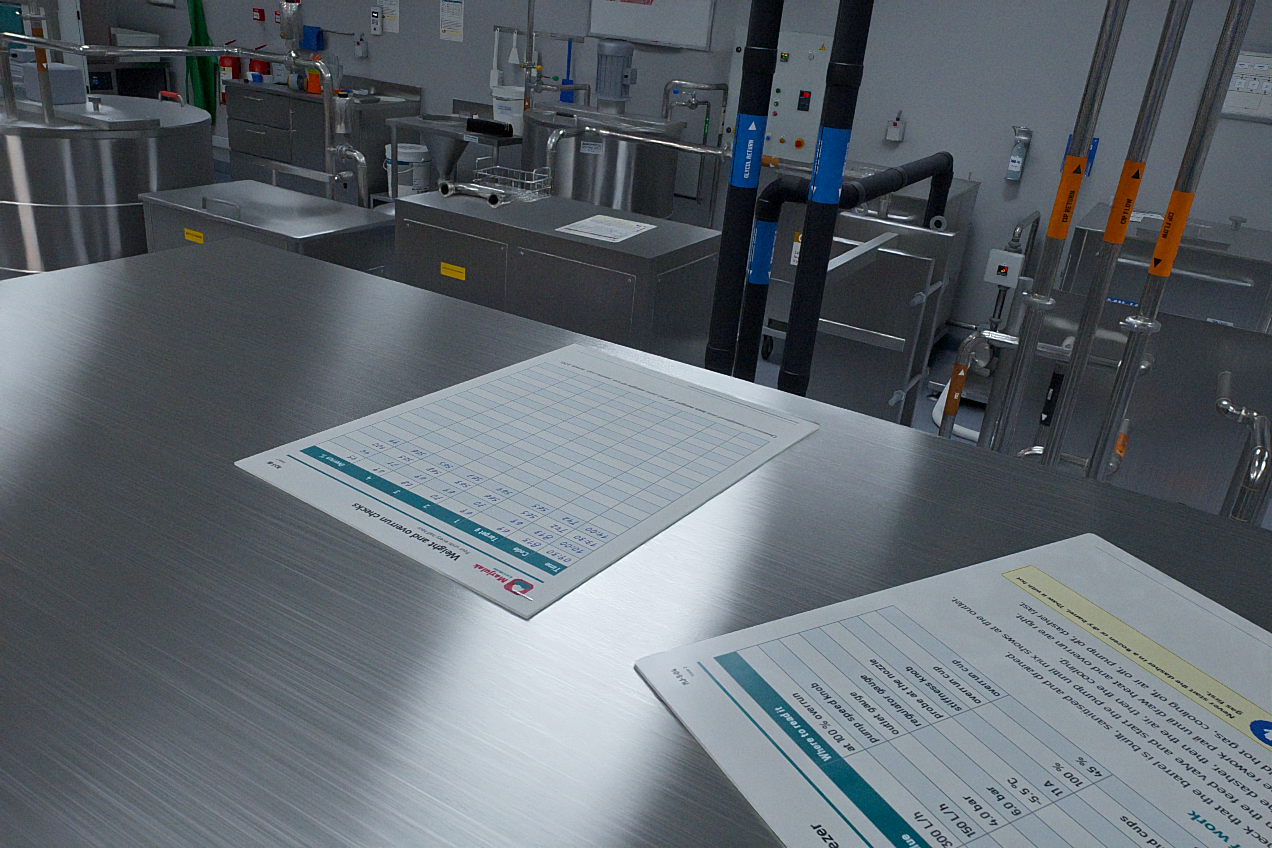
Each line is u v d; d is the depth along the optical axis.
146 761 0.340
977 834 0.342
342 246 3.539
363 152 7.022
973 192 5.282
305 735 0.358
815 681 0.411
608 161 5.563
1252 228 4.836
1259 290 4.163
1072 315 2.834
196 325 0.732
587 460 0.582
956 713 0.401
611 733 0.374
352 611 0.429
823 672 0.417
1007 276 4.877
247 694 0.375
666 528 0.520
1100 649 0.452
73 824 0.313
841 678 0.415
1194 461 2.789
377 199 7.268
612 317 2.939
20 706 0.358
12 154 3.896
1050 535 0.553
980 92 5.442
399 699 0.380
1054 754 0.384
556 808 0.338
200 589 0.433
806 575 0.490
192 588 0.433
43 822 0.313
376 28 7.355
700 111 6.299
